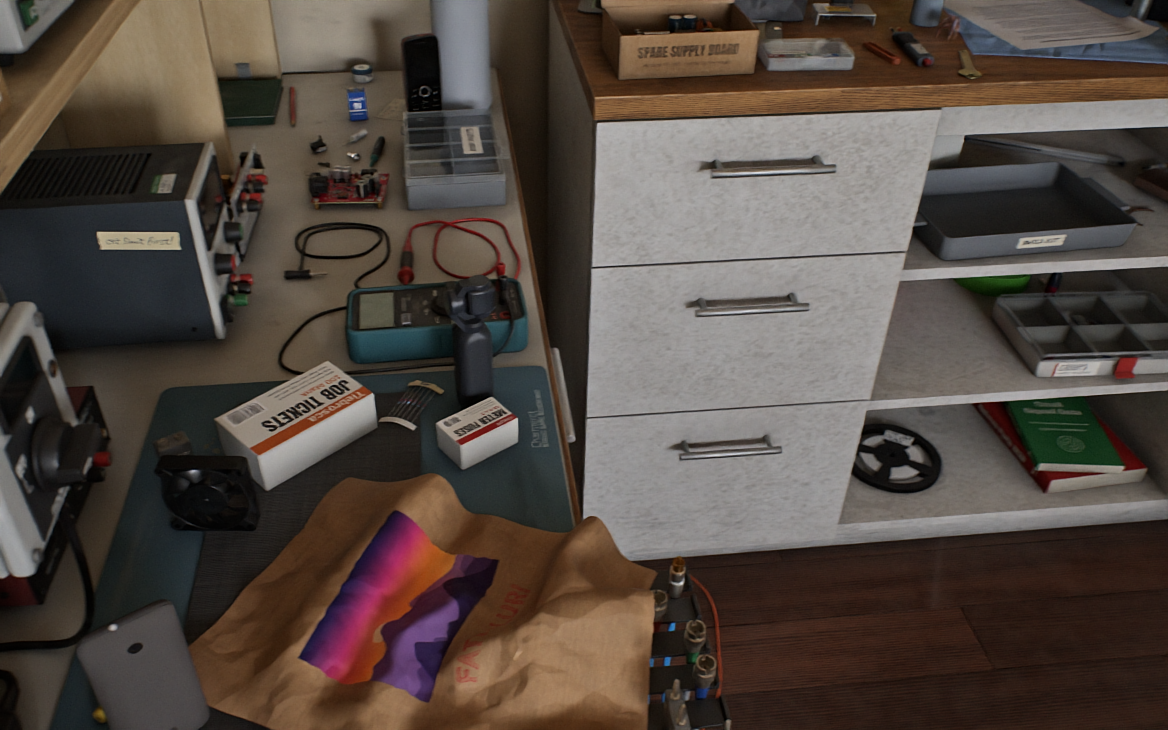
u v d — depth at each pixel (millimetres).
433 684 704
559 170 1621
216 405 957
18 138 613
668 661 829
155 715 638
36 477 492
